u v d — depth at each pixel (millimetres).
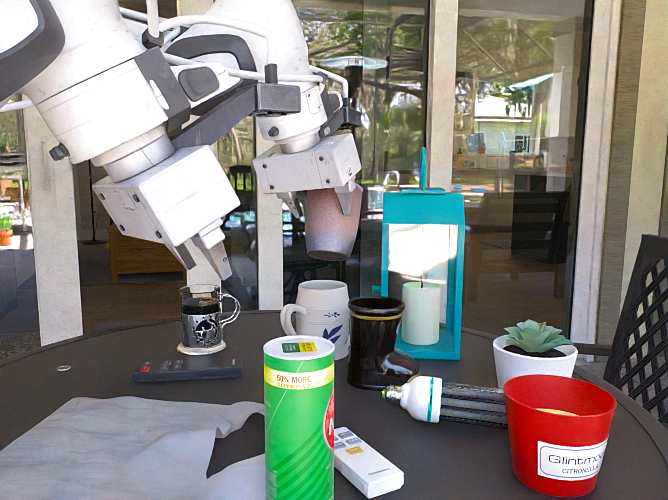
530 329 852
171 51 662
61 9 370
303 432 525
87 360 1024
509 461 689
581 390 679
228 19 507
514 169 8228
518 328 893
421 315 1059
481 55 8510
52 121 402
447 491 627
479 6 7766
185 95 425
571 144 9096
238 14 660
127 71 397
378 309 869
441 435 753
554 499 614
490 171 8166
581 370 982
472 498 614
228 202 427
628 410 827
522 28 8589
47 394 878
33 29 344
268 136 727
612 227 2981
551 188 5878
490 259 6227
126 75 397
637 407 838
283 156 748
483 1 7520
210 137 468
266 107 485
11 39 334
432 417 768
